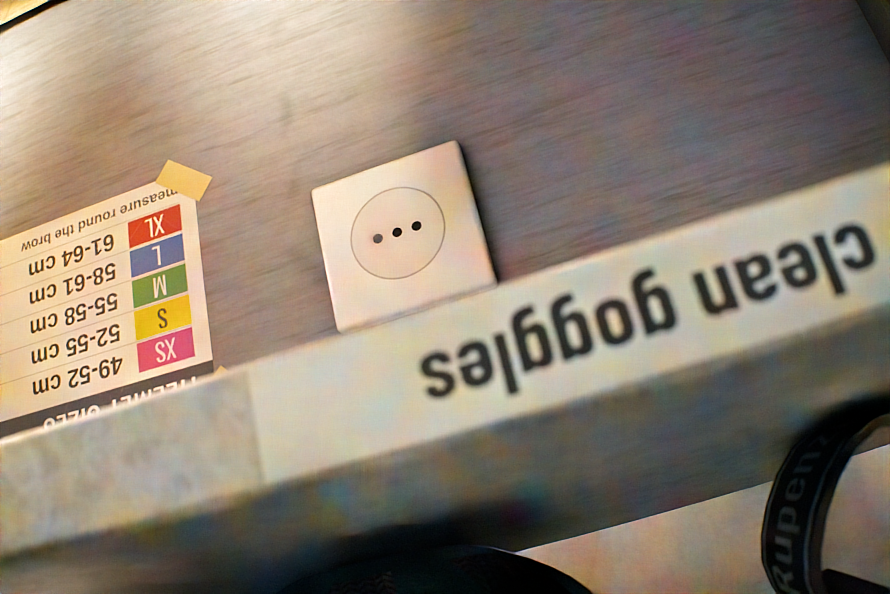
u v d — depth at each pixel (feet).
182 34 1.746
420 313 0.387
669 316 0.354
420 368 0.376
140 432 0.406
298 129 1.590
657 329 0.354
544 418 0.360
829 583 0.633
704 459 0.629
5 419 1.573
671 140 1.389
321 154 1.559
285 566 0.666
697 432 0.492
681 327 0.352
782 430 0.587
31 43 1.875
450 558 0.689
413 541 0.689
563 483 0.559
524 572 0.647
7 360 1.614
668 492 0.812
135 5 1.814
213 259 1.552
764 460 0.759
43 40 1.866
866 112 1.314
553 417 0.359
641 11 1.477
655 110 1.413
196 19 1.749
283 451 0.381
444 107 1.521
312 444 0.379
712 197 1.342
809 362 0.379
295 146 1.580
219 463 0.390
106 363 1.547
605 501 0.741
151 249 1.596
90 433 0.413
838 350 0.371
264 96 1.635
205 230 1.577
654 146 1.394
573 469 0.510
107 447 0.408
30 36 1.884
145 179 1.653
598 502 0.735
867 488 1.152
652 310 0.357
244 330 1.491
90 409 1.527
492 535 0.794
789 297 0.343
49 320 1.614
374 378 0.381
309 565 0.696
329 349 0.391
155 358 1.522
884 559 1.117
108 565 0.481
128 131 1.704
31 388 1.578
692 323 0.351
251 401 0.395
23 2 1.795
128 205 1.644
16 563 0.418
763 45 1.396
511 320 0.372
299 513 0.440
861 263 0.339
